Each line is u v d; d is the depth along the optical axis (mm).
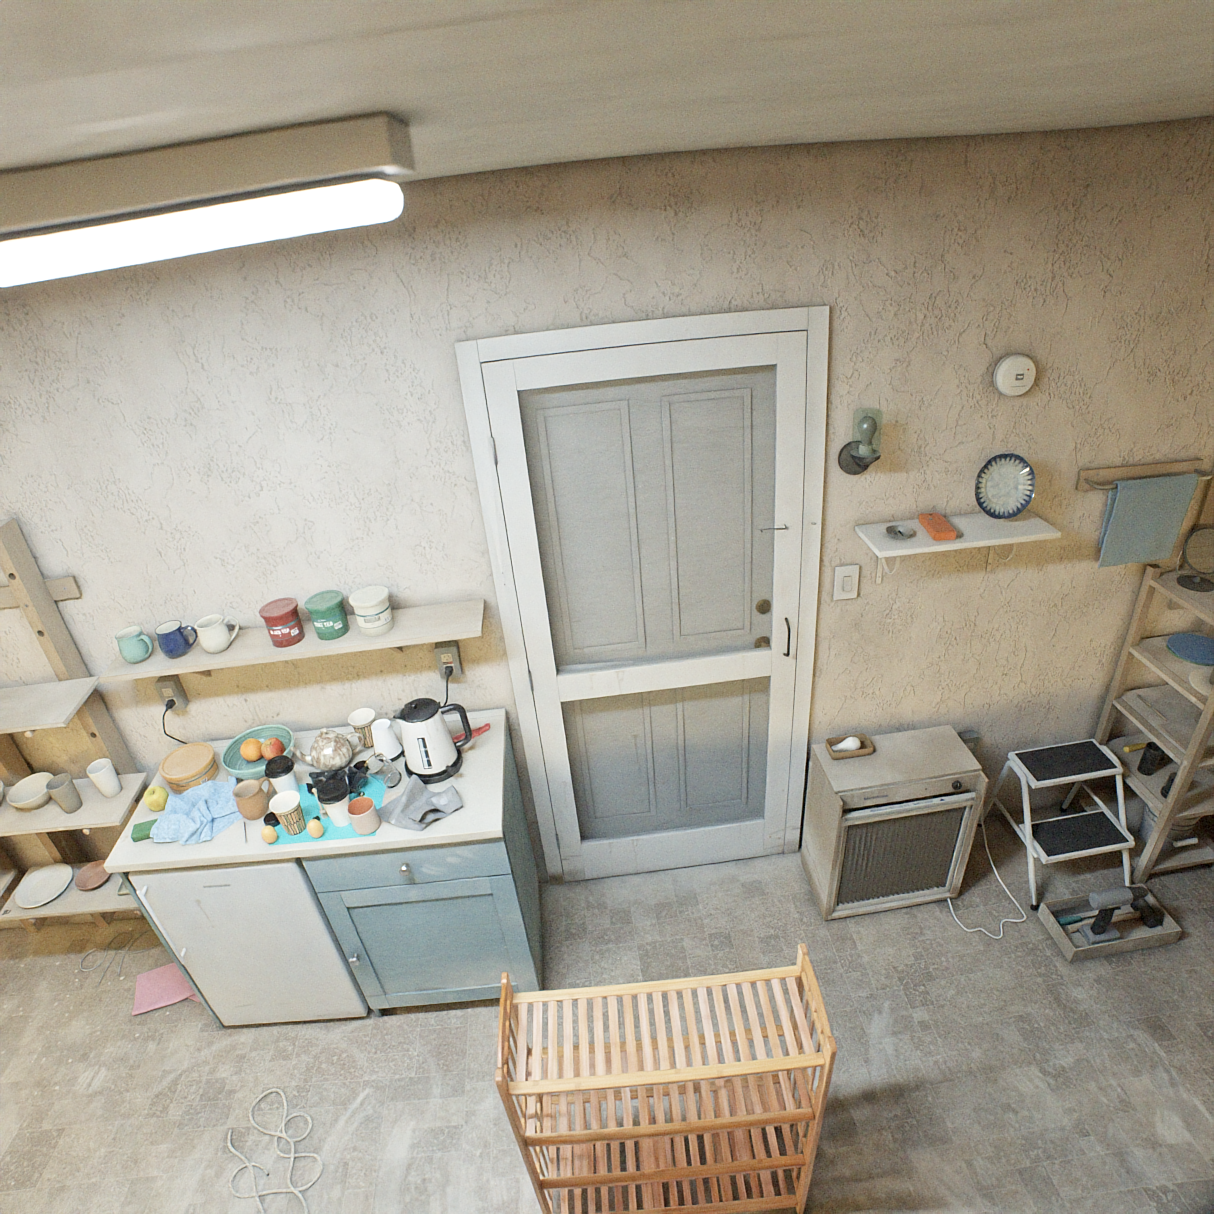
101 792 2356
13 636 2307
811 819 2775
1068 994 2348
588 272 1913
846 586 2426
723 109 950
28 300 1816
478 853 2141
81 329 1865
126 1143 2209
